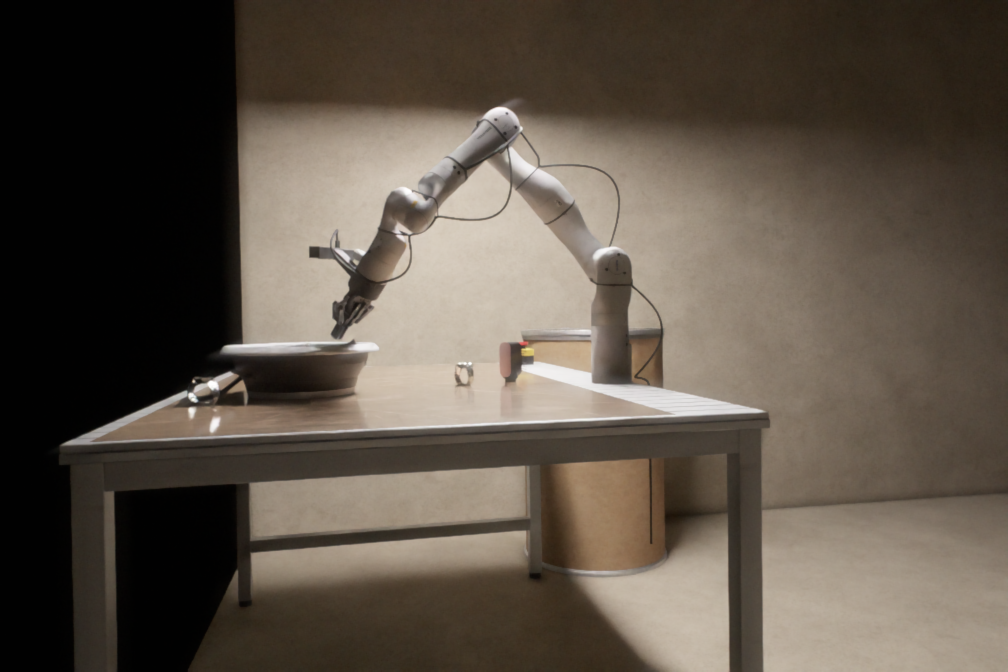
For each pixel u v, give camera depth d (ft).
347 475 3.482
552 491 8.846
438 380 6.214
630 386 5.464
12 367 3.295
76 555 3.234
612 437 3.772
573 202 5.598
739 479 3.940
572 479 8.695
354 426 3.591
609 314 5.631
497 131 5.320
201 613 7.053
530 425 3.655
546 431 3.660
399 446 3.502
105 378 4.490
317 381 4.905
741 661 3.962
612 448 3.774
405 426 3.566
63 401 3.850
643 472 8.780
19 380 3.360
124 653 4.771
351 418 3.886
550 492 8.866
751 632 3.969
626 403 4.379
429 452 3.566
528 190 5.552
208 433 3.439
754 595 3.968
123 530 4.782
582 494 8.657
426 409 4.226
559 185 5.568
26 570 3.401
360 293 5.103
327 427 3.572
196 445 3.314
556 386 5.521
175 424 3.762
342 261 5.237
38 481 3.539
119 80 4.883
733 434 3.923
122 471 3.267
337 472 3.472
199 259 7.233
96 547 3.250
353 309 5.192
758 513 3.965
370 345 5.191
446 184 5.085
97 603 3.256
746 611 3.960
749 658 3.969
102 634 3.263
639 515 8.752
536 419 3.744
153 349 5.548
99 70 4.504
